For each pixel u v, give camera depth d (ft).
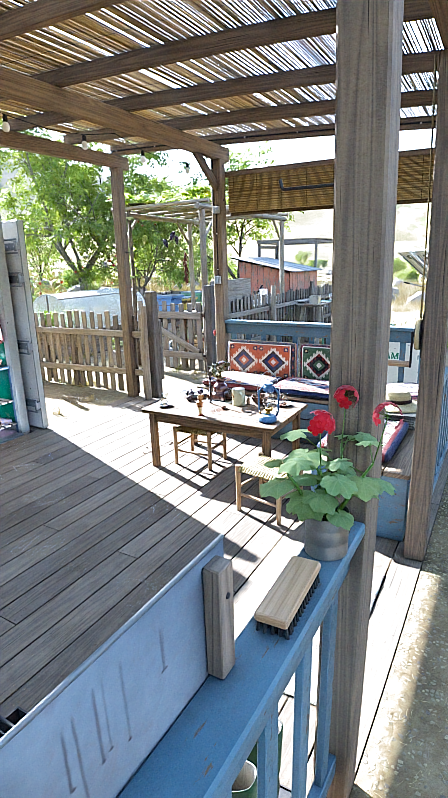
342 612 3.704
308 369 14.309
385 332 3.179
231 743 1.835
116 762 1.639
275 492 2.782
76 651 6.252
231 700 2.029
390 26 2.574
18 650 6.269
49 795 1.364
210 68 8.995
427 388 7.186
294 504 2.858
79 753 1.464
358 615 3.640
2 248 13.465
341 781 4.166
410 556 7.992
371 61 2.660
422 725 5.073
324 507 2.742
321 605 2.626
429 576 7.573
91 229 40.617
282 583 2.584
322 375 14.128
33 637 6.500
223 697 2.045
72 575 7.852
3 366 14.261
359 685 3.975
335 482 2.616
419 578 7.536
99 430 14.850
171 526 9.293
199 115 12.243
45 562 8.216
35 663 6.056
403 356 13.321
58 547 8.660
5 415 15.148
